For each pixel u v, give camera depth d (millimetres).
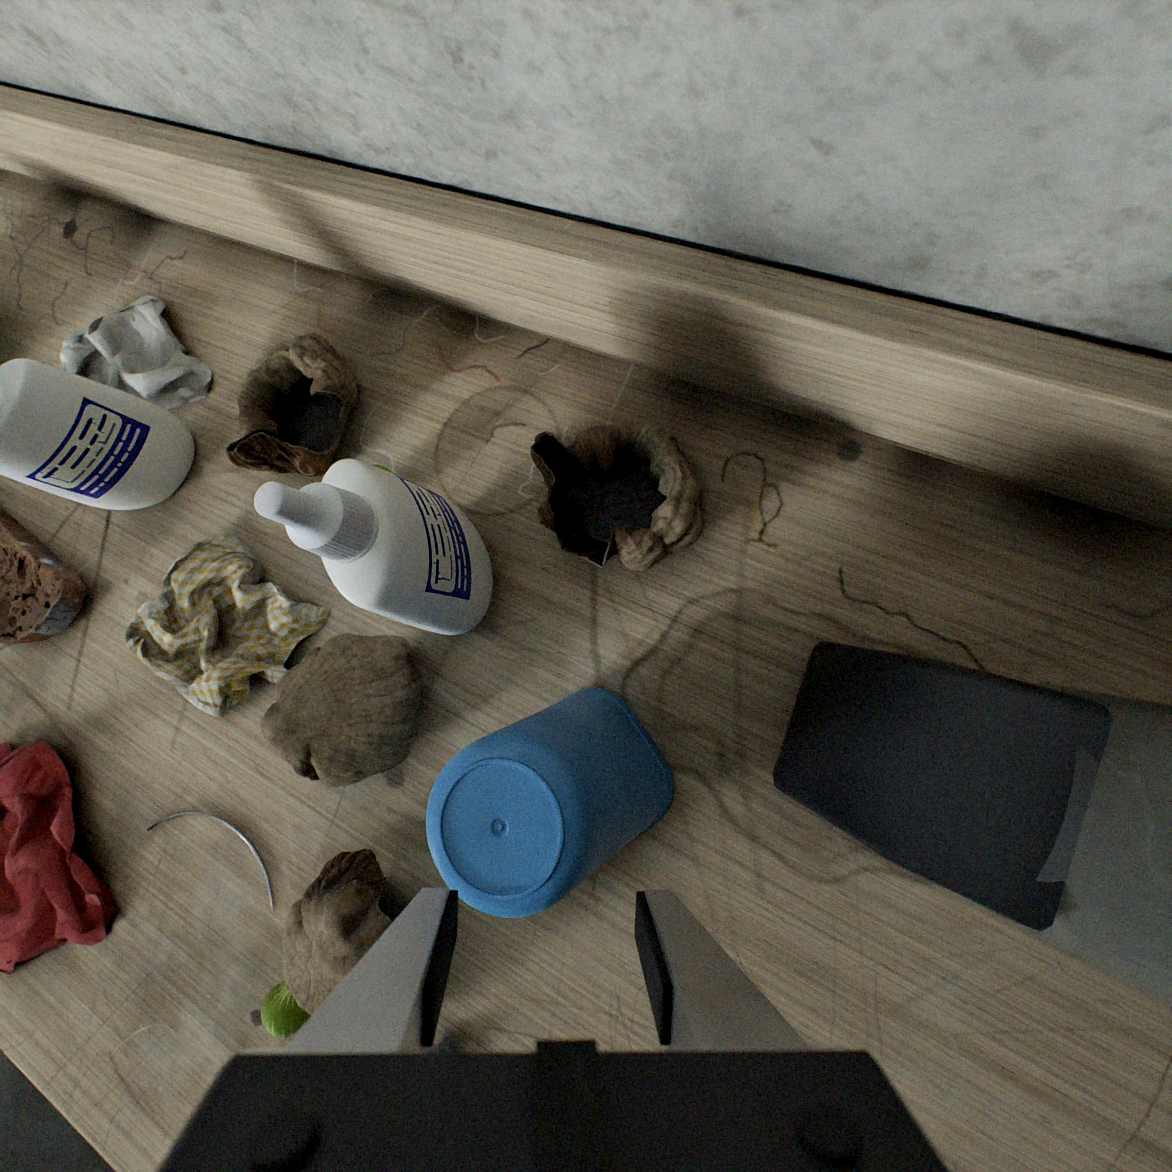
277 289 353
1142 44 107
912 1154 61
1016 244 157
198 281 371
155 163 306
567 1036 252
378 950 116
